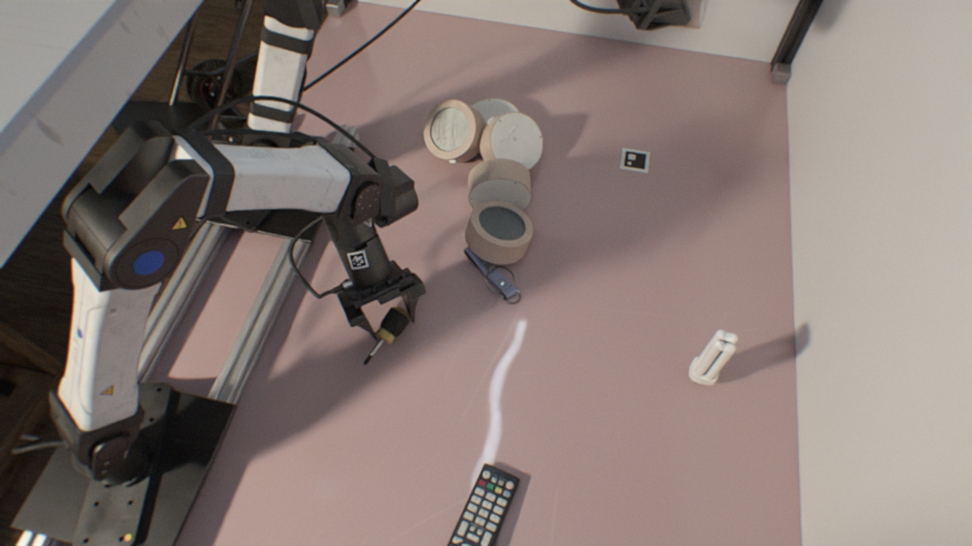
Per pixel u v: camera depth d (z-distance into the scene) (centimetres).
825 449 75.6
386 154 110.5
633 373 88.9
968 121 59.2
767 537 77.5
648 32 124.1
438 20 130.1
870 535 62.4
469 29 128.6
